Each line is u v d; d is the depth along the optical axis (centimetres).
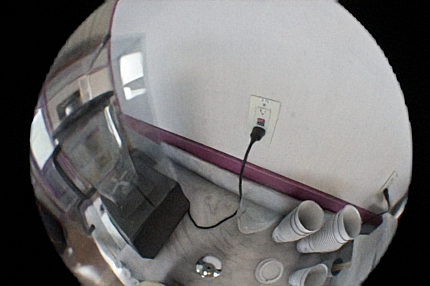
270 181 33.9
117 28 22.0
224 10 12.6
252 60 19.2
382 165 9.5
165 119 46.7
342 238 11.0
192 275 21.6
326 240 14.8
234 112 29.3
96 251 51.6
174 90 34.7
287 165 29.7
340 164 19.9
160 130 50.7
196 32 19.1
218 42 19.3
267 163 33.1
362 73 6.5
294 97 19.6
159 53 27.4
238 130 31.9
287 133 25.0
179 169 53.1
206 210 39.1
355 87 9.6
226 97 27.8
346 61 7.9
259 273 21.0
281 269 20.7
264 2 8.0
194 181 48.5
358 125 12.9
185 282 19.4
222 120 32.7
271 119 24.7
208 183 48.0
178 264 23.9
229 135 34.5
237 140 34.1
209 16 14.8
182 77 30.1
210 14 14.3
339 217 14.4
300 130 22.7
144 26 20.4
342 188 21.9
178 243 29.4
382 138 8.2
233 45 18.6
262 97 23.1
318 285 8.4
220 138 37.0
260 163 34.5
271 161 31.9
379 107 6.4
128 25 20.3
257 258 26.0
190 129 41.9
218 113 31.9
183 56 25.3
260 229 33.5
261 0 7.8
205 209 39.4
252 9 10.5
